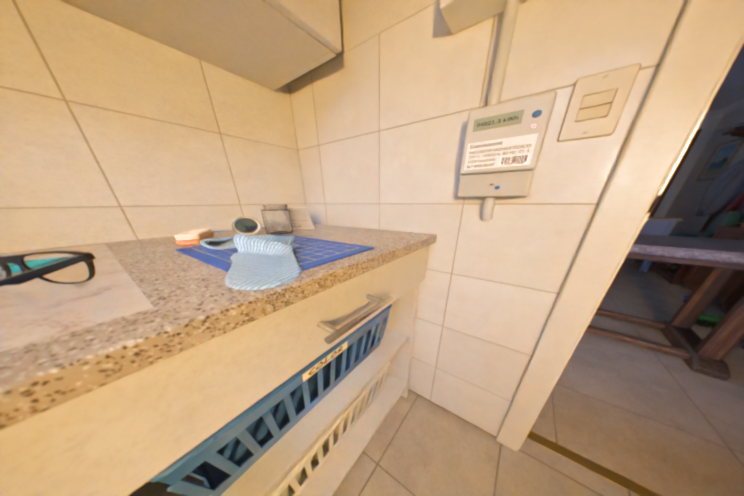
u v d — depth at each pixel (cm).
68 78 38.3
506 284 51.6
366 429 64.7
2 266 20.4
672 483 58.8
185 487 26.6
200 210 58.3
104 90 41.6
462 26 39.0
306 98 66.4
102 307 17.3
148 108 46.6
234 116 59.2
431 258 61.0
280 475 35.2
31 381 10.5
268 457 37.7
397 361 79.5
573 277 42.4
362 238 49.1
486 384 65.4
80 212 42.8
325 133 67.0
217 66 53.6
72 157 40.6
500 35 35.2
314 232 59.2
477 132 39.6
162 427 17.0
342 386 52.1
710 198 209.6
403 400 83.9
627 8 29.4
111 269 27.1
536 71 36.4
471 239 52.6
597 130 34.3
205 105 53.9
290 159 75.3
